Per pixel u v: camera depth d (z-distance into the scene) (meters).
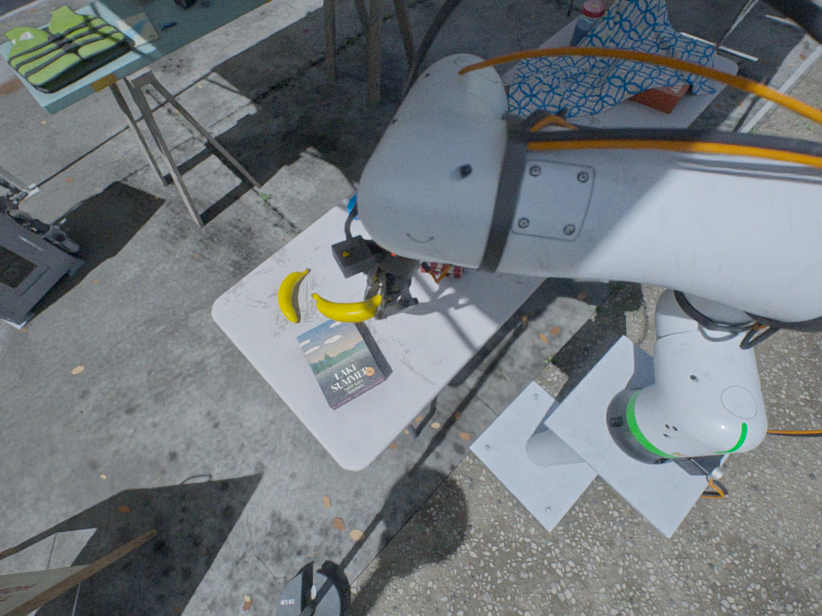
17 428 1.593
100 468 1.502
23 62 1.270
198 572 1.328
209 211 2.055
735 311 0.534
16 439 1.572
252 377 1.629
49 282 1.839
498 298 0.903
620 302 1.681
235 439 1.519
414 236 0.243
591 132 0.196
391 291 0.519
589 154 0.213
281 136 2.281
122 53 1.363
